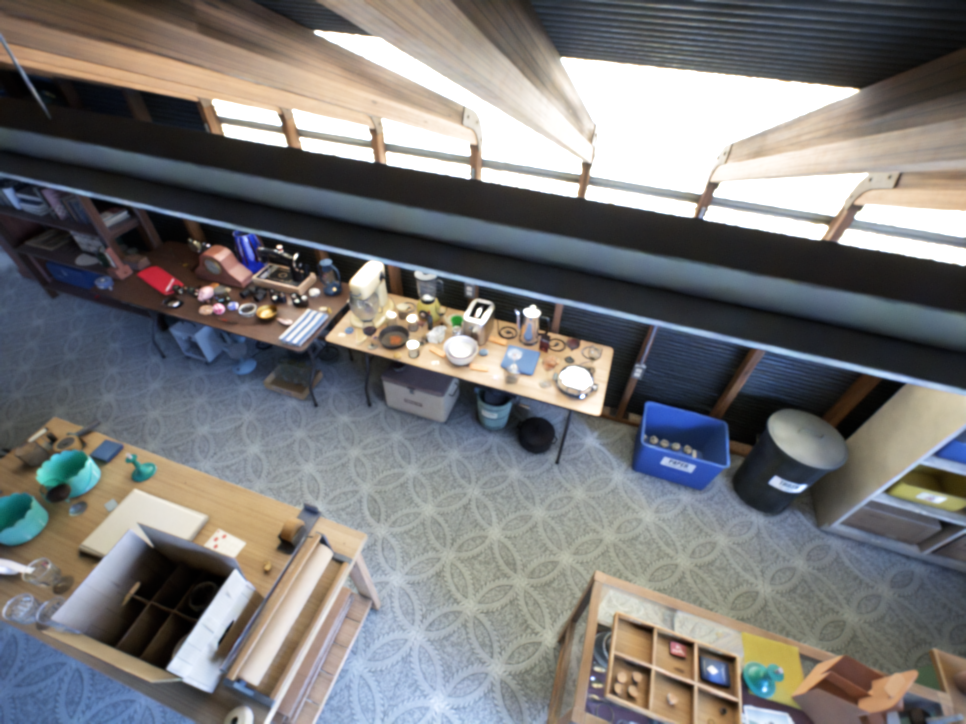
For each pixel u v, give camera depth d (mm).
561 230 472
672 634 1599
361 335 2977
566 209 505
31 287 4493
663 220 493
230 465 3139
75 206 3428
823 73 786
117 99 3127
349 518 2890
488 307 2959
